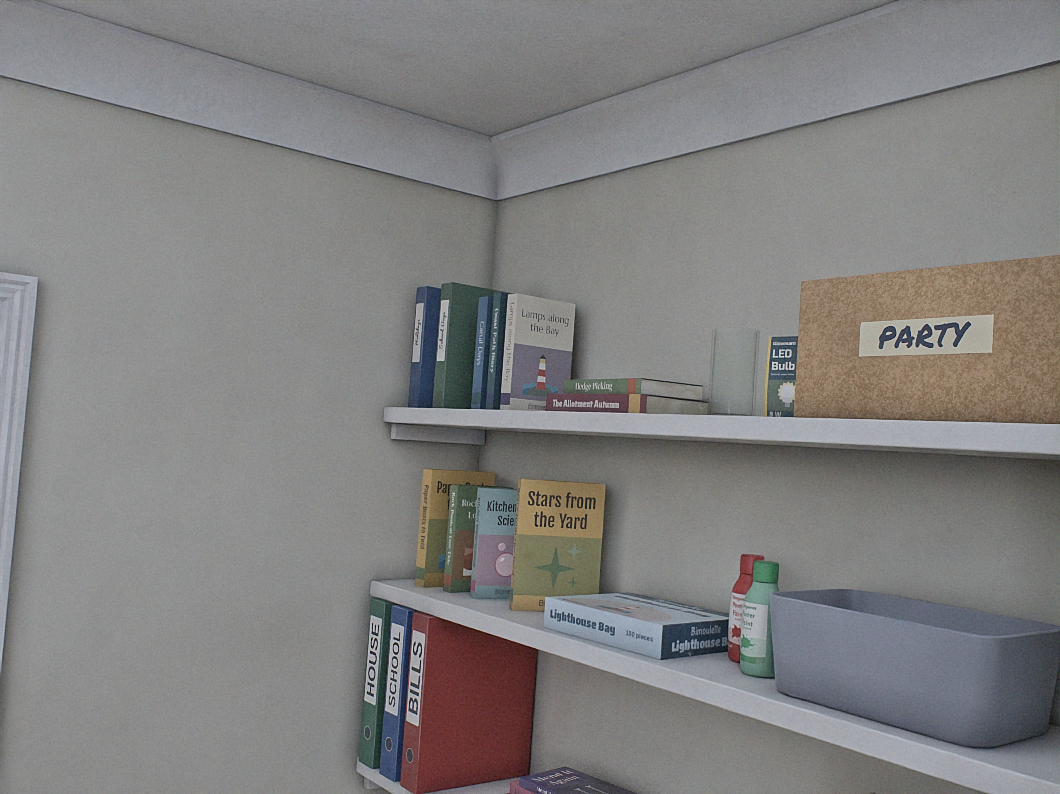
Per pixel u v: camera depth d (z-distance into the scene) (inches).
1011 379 41.00
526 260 82.06
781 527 60.11
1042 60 49.76
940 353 43.50
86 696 65.74
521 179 82.55
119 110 66.88
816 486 58.43
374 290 78.67
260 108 71.86
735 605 56.43
